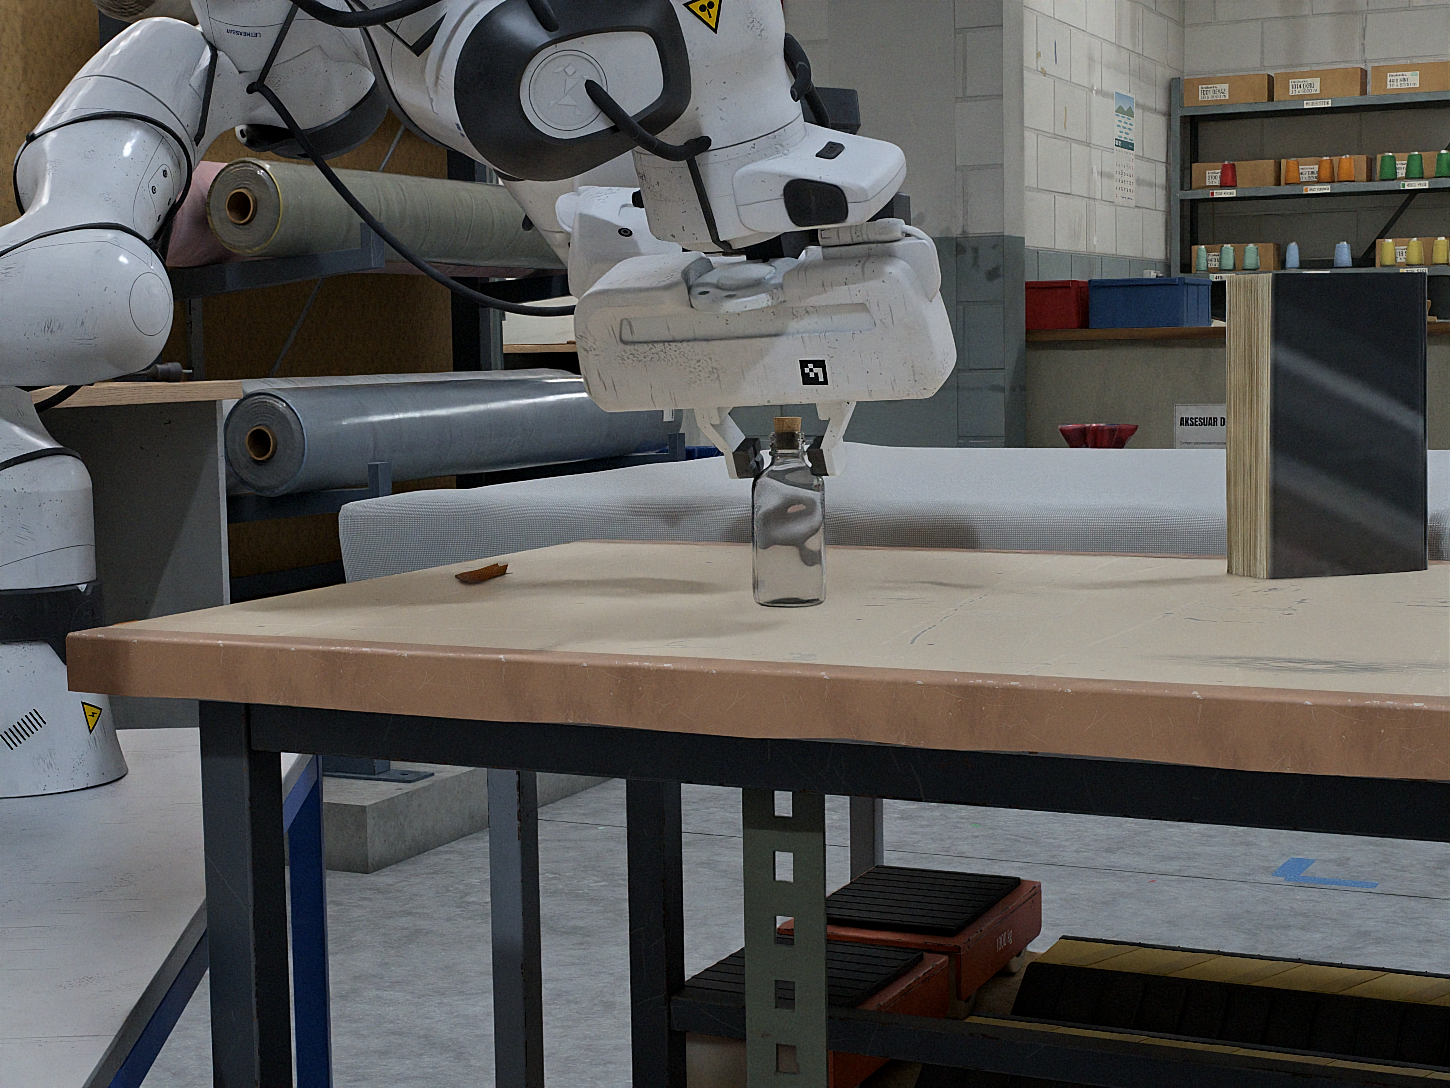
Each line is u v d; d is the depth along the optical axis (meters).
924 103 6.608
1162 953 2.213
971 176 6.568
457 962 3.269
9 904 1.221
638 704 0.989
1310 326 1.275
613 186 1.344
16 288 1.482
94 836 1.389
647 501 1.659
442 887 3.723
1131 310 6.704
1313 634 1.046
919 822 4.158
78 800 1.502
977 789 0.959
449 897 3.655
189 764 1.626
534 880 1.787
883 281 1.103
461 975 3.201
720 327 1.153
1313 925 3.389
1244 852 3.873
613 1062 2.802
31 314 1.479
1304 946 3.275
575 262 1.264
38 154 1.581
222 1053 1.147
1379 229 9.166
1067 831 4.061
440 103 1.052
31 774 1.520
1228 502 1.312
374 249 3.965
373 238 3.961
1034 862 3.827
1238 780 0.909
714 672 0.971
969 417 6.638
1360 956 3.217
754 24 1.063
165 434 3.788
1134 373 6.655
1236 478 1.302
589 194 1.300
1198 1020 2.073
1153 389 6.634
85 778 1.542
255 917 1.133
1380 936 3.321
